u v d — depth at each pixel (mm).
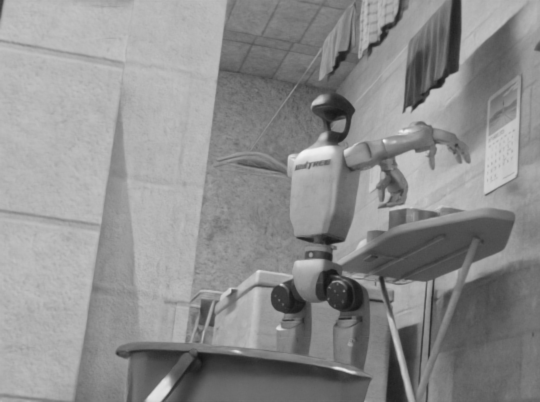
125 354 1095
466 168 3582
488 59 3527
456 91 3799
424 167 4032
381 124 4747
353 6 3535
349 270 3544
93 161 1131
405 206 4205
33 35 1150
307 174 3065
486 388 3124
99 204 1121
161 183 1671
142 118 1688
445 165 3797
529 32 3217
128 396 1012
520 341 2939
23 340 1069
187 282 1641
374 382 3695
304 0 4703
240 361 945
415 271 3403
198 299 5001
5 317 1070
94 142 1136
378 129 4784
